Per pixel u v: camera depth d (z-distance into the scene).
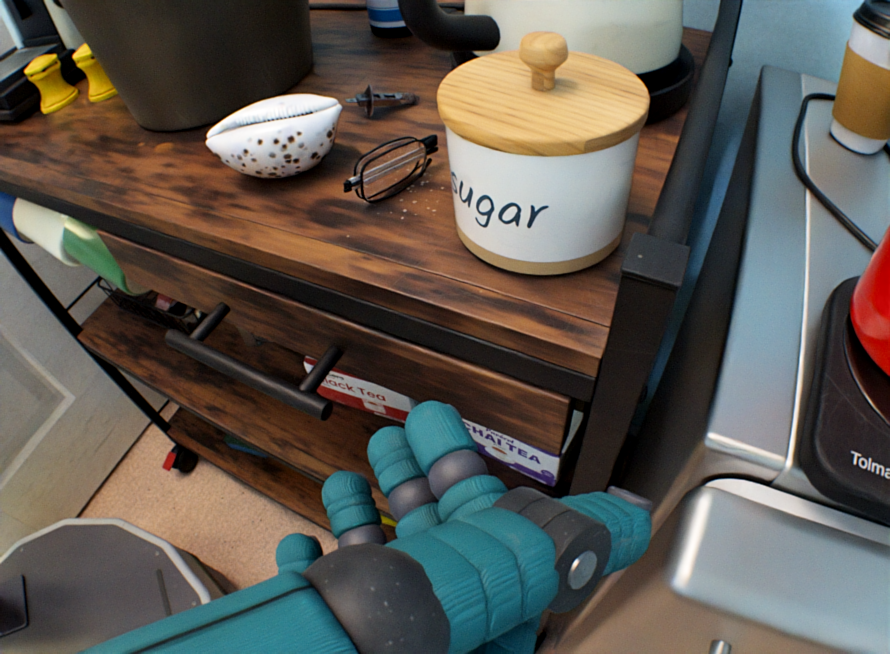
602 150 0.195
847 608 0.161
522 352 0.240
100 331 0.801
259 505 1.088
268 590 0.059
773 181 0.314
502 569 0.071
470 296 0.244
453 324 0.248
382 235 0.276
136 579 0.749
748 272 0.266
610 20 0.280
